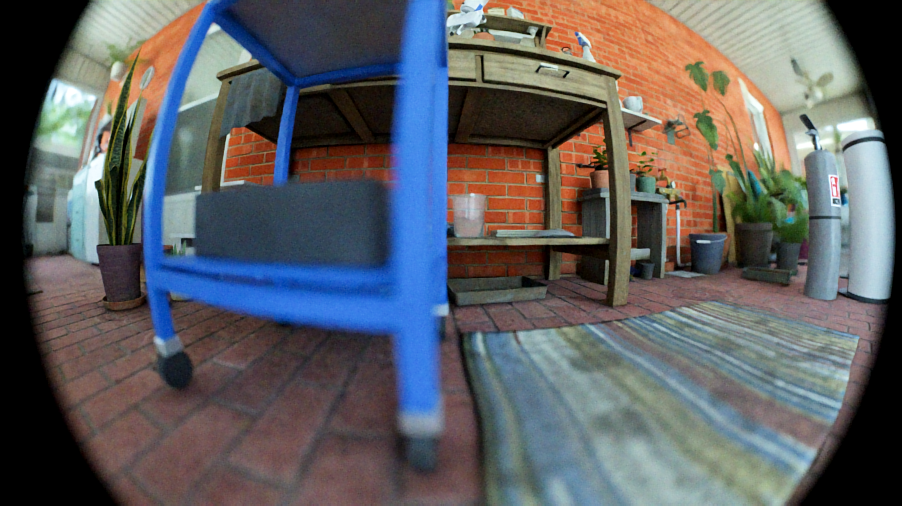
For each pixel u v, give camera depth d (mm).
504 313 775
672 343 422
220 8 203
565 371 399
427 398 201
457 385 385
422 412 203
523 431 256
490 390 356
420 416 197
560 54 697
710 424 165
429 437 196
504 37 1167
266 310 199
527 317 726
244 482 116
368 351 496
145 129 975
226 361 335
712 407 192
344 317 200
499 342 542
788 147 1908
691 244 1235
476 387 367
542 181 1317
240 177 1144
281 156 558
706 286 842
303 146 1143
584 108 811
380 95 765
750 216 1091
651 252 1217
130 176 822
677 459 141
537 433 249
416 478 189
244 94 562
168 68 973
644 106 1401
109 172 264
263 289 202
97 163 489
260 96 573
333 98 715
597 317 683
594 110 784
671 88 1440
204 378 259
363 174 1228
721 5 922
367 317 200
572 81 714
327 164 1203
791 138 1771
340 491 153
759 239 971
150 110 971
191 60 205
